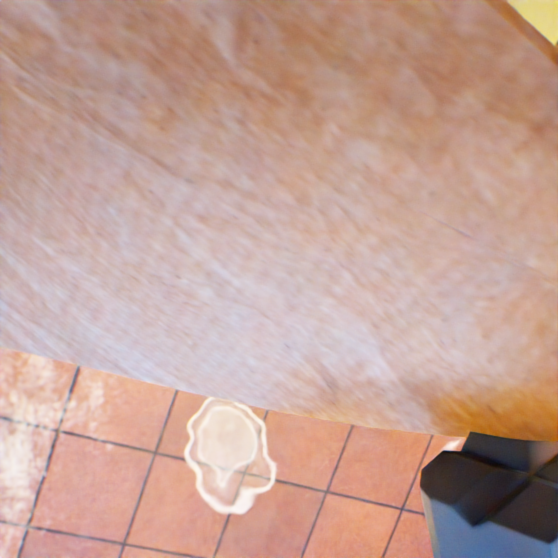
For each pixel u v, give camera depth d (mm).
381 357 114
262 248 104
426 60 72
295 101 80
